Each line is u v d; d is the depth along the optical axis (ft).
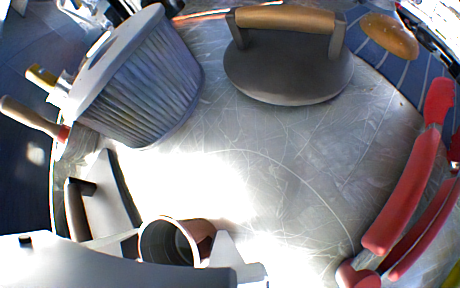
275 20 0.338
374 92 0.346
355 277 0.175
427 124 0.196
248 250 0.346
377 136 0.316
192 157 0.473
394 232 0.164
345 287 0.181
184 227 0.264
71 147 0.552
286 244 0.323
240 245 0.355
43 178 0.510
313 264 0.286
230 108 0.484
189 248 0.387
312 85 0.379
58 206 0.487
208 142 0.471
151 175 0.505
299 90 0.387
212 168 0.442
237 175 0.414
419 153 0.191
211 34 0.668
